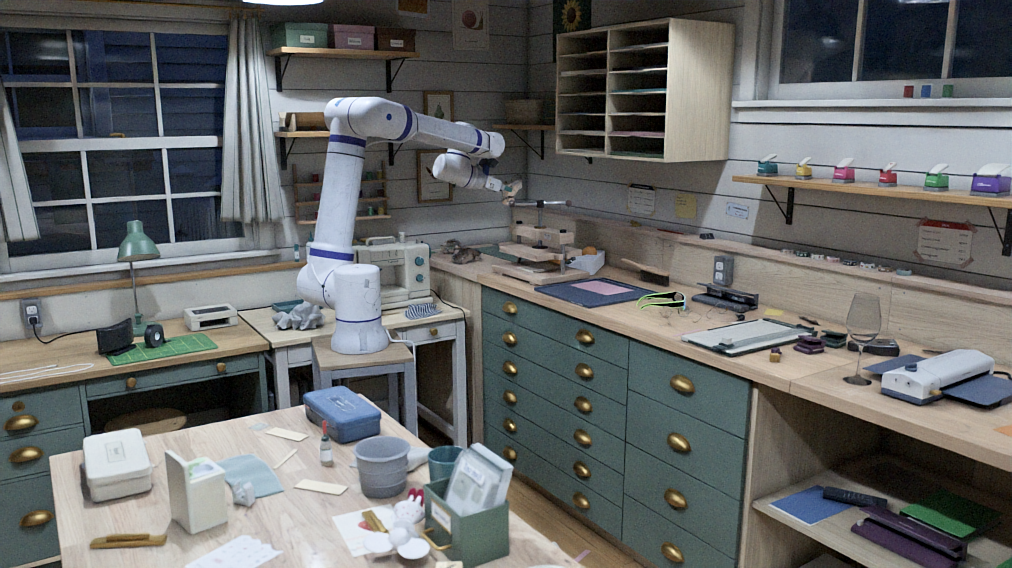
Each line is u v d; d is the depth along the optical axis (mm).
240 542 1268
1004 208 2130
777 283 2702
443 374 3730
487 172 3226
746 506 2214
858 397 1858
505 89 3942
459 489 1265
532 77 3964
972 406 1796
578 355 2787
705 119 2840
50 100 6671
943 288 2197
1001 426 1679
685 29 2704
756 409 2140
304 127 3423
